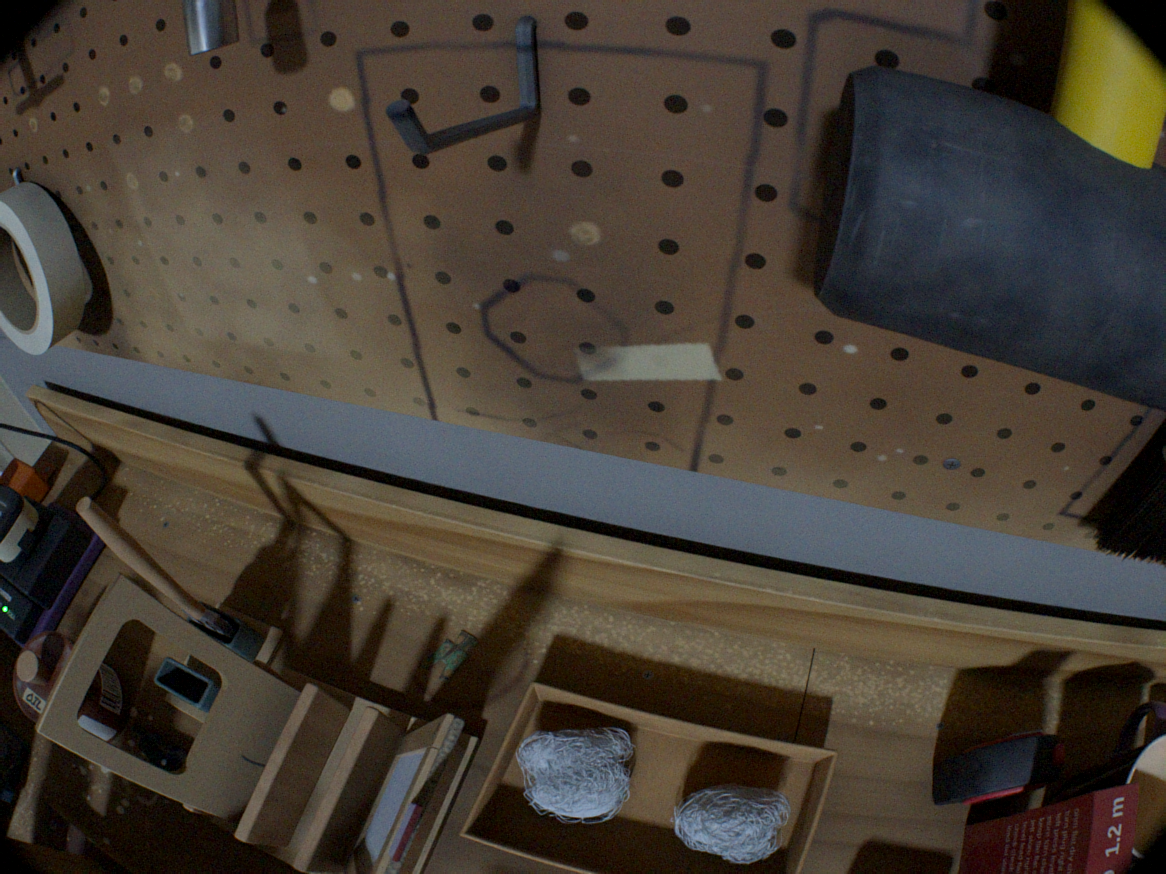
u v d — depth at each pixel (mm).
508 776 325
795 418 229
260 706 295
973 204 78
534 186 182
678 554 347
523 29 134
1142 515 173
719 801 276
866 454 232
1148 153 67
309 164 192
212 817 284
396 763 307
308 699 296
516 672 373
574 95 153
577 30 135
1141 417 168
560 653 381
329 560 427
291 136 183
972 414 199
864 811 297
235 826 283
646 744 337
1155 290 71
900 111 78
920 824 285
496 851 295
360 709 343
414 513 371
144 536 438
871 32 112
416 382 276
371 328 255
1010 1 88
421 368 267
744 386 224
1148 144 65
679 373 229
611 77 145
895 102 79
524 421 277
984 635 309
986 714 328
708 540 360
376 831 238
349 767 272
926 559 316
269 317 267
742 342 209
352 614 399
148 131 189
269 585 412
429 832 289
